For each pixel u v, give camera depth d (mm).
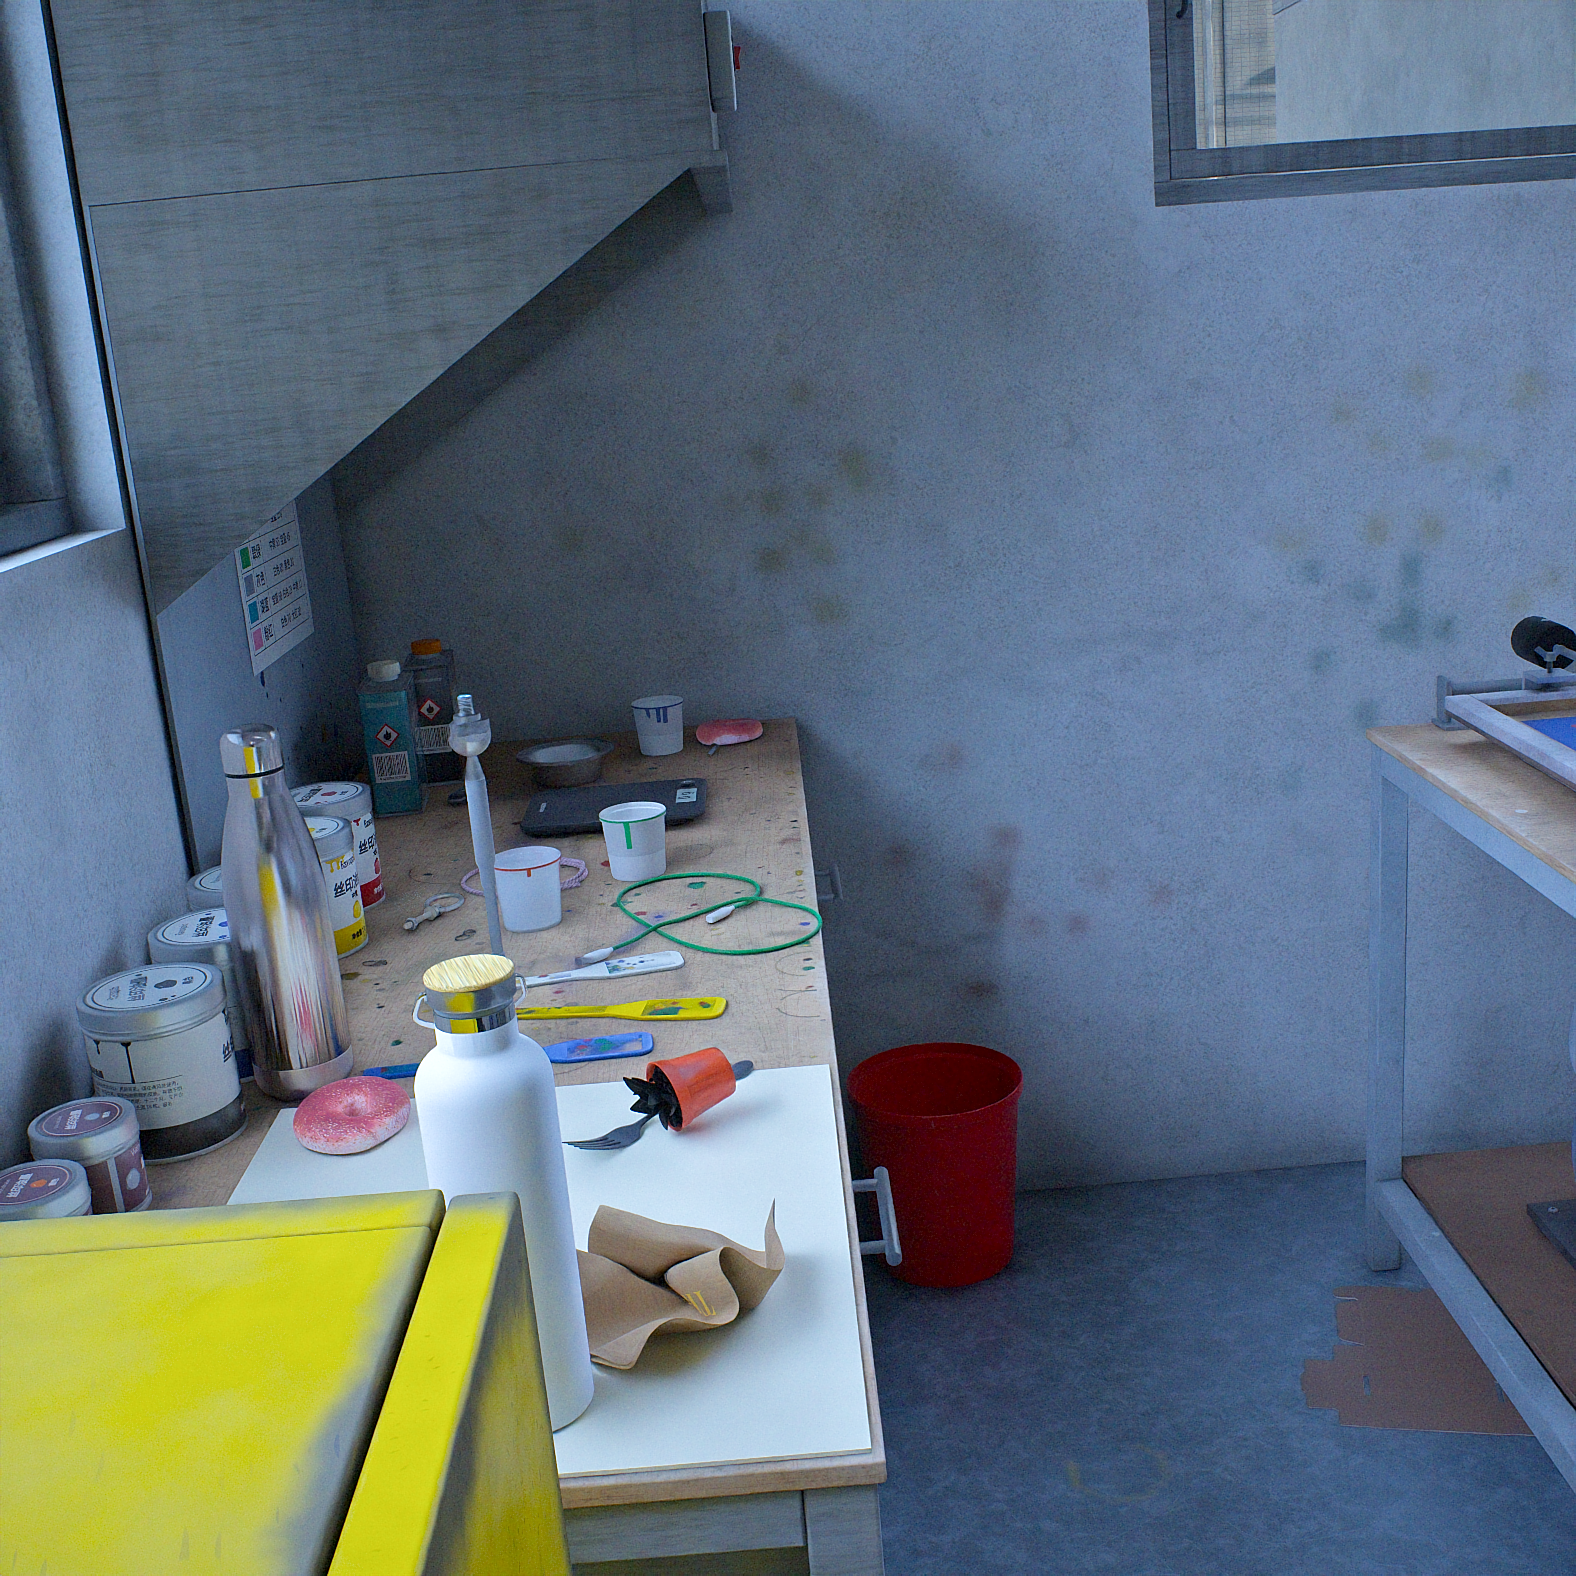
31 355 1636
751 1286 1046
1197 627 2632
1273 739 2680
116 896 1612
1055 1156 2854
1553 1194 2403
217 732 1908
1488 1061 2832
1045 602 2616
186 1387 573
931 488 2567
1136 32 2410
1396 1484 2095
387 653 2608
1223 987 2785
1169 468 2569
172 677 1778
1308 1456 2160
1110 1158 2857
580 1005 1579
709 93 1686
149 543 1726
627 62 1622
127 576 1706
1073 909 2743
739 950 1669
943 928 2745
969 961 2761
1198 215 2476
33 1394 575
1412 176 2517
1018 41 2409
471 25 1610
